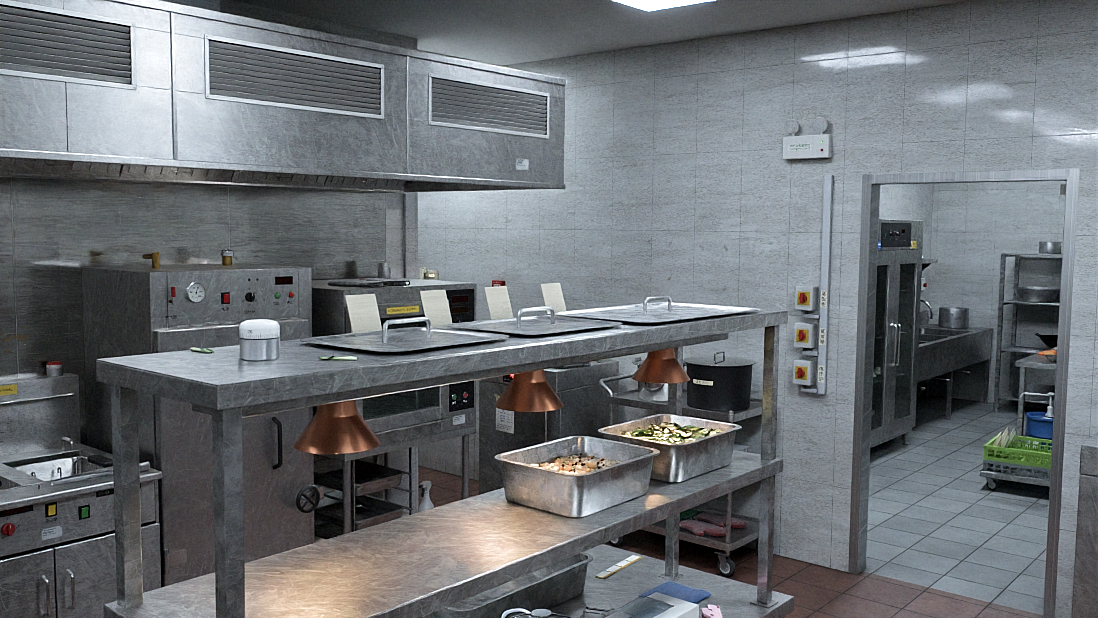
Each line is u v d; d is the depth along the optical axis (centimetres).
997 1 447.3
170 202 450.8
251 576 168.4
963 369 1038.8
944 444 819.8
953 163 464.3
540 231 636.8
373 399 523.5
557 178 460.0
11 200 398.1
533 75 441.4
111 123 296.5
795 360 516.4
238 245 479.3
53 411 407.4
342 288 448.5
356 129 367.7
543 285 240.6
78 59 287.9
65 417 411.3
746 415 502.0
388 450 465.5
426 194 706.1
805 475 523.9
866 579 501.2
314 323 454.9
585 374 565.3
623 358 598.8
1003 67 447.3
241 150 331.0
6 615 333.1
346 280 472.3
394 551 182.1
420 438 481.0
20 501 332.2
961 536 573.3
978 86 454.9
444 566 174.3
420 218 711.8
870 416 508.8
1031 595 481.4
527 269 646.2
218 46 323.0
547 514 206.4
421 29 533.2
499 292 228.1
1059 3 430.7
